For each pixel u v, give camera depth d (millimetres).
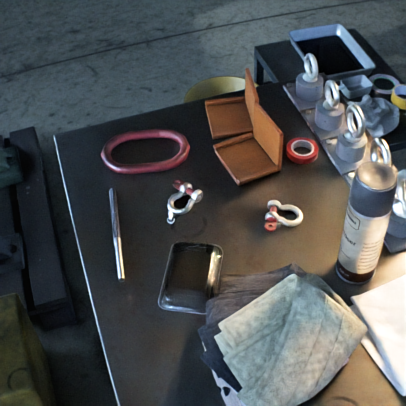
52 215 2081
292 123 1242
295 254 1026
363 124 1085
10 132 2275
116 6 3132
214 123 1238
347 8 3049
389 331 915
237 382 849
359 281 974
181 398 864
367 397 851
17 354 1450
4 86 2714
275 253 1029
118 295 985
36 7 3181
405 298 954
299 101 1276
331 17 2991
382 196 832
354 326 849
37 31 3013
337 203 1097
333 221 1070
